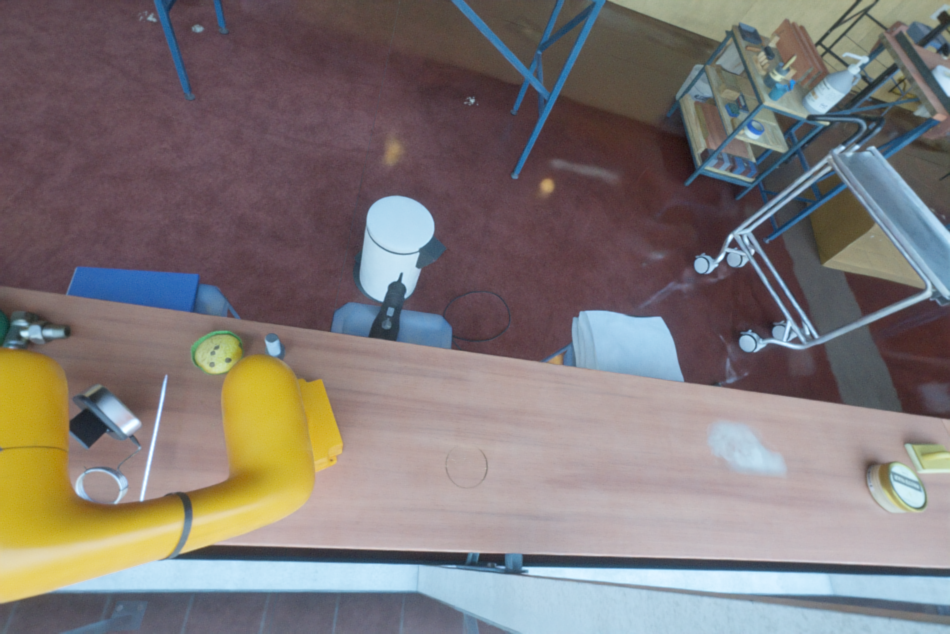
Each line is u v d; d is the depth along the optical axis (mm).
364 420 753
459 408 812
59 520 306
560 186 2755
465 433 794
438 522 716
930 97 2269
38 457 315
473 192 2520
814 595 1872
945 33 4289
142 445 645
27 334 644
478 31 3254
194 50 2390
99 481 613
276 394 466
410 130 2595
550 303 2328
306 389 675
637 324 1290
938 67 2346
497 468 783
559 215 2639
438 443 772
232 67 2415
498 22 3386
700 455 917
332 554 1556
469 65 3039
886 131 4576
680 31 4236
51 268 1702
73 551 304
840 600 1897
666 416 935
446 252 2280
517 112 2960
